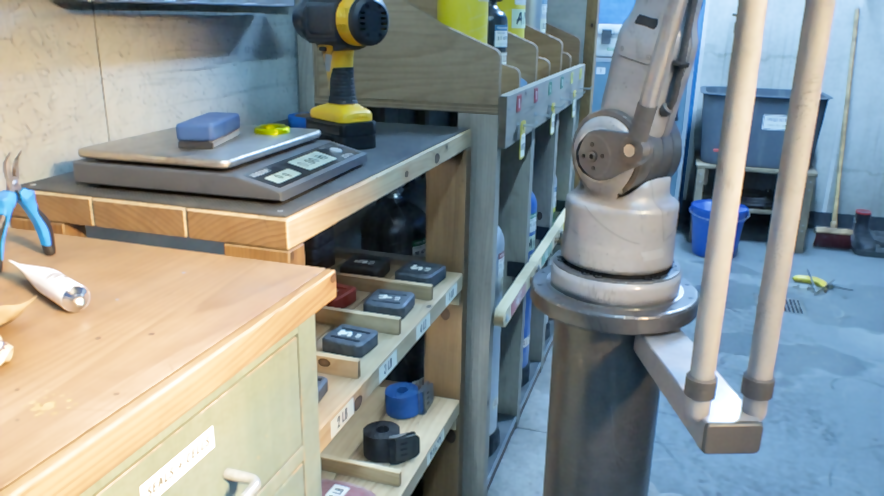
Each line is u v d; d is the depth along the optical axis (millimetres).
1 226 753
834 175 4222
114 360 578
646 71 649
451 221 1573
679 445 2100
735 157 491
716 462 2022
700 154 4177
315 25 1216
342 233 1977
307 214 887
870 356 2680
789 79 4153
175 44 1255
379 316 1284
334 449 1491
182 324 647
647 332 683
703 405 547
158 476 585
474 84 1532
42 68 1002
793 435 2160
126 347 601
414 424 1587
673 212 697
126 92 1157
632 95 666
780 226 509
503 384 2143
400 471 1373
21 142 983
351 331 1234
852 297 3252
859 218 3986
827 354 2690
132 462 553
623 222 682
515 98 1586
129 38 1151
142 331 631
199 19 1308
